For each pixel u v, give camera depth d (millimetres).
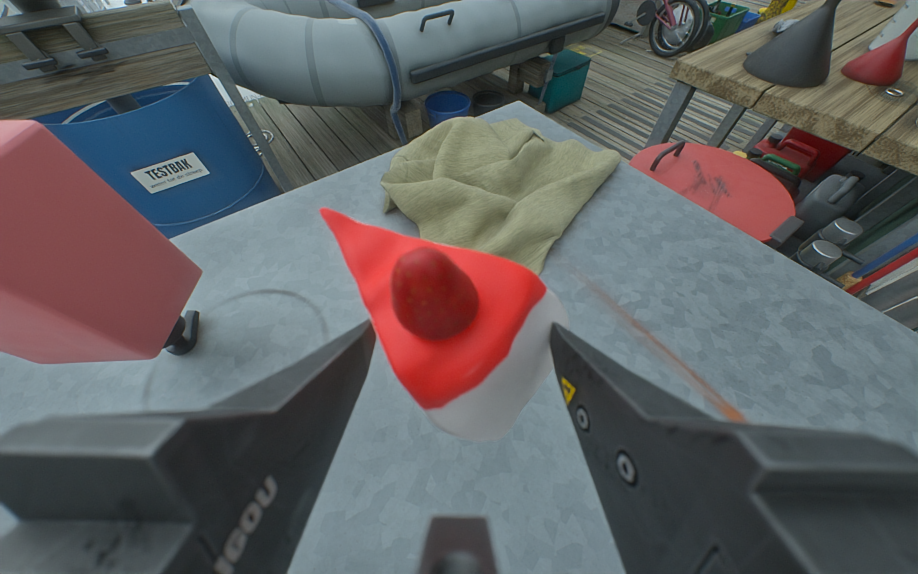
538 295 113
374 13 2007
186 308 304
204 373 267
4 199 143
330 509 213
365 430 240
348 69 1336
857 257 610
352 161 1940
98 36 893
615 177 411
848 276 627
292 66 1290
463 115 1806
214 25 1275
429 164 402
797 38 627
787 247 1395
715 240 347
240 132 1363
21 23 787
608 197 389
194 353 277
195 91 1126
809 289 309
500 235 310
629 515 77
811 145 1570
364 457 230
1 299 149
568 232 356
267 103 2364
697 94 2380
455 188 330
